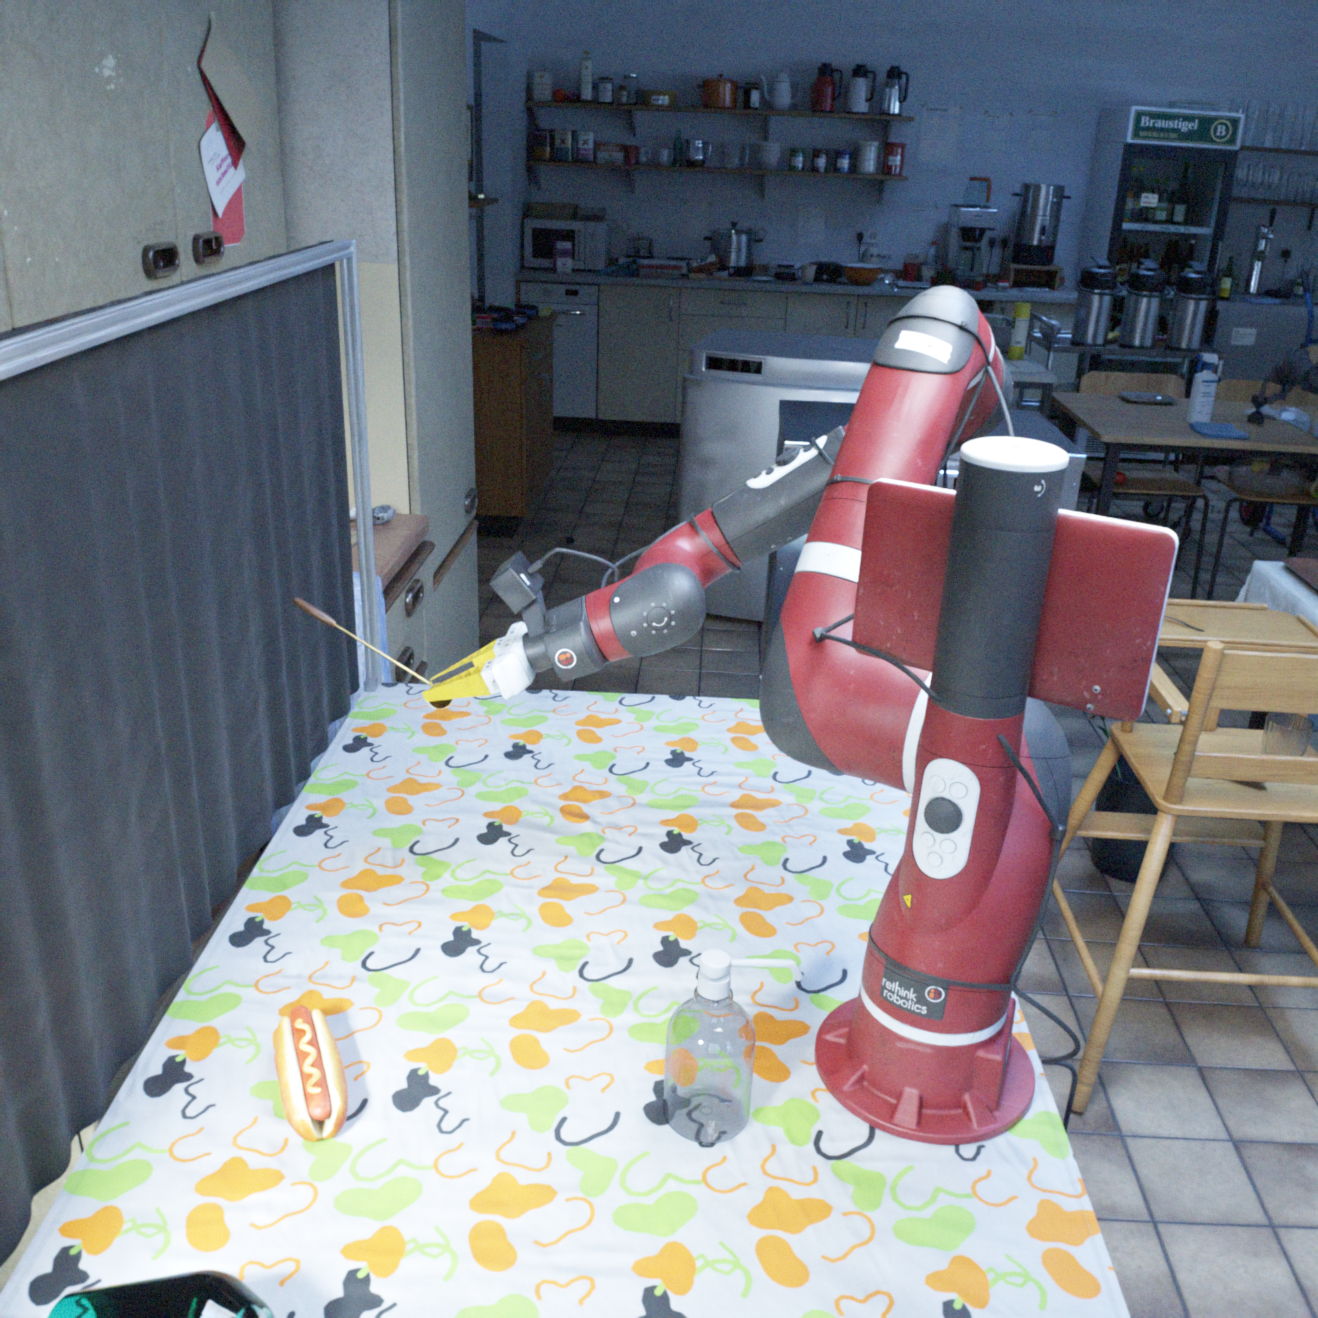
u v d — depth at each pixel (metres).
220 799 1.404
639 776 1.747
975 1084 1.146
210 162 1.995
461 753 1.793
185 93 1.888
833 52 7.023
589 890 1.480
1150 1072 2.428
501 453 5.315
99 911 1.119
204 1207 1.028
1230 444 4.301
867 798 1.714
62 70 1.527
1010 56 6.976
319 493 1.737
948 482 2.286
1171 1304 1.926
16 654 0.945
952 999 1.110
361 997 1.286
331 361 1.766
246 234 2.173
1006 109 7.085
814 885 1.508
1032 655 1.028
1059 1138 1.138
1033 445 0.984
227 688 1.423
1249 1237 2.051
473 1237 1.013
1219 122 6.452
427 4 2.405
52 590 1.011
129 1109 1.127
